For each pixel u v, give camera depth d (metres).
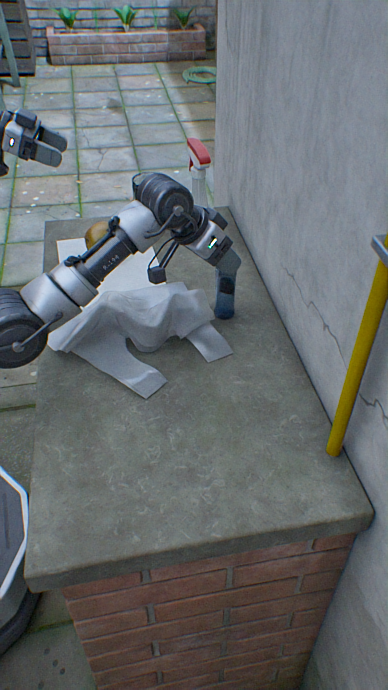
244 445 0.788
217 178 1.449
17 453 1.823
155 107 4.364
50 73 4.954
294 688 1.258
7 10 4.547
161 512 0.707
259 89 0.991
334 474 0.752
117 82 4.818
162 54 5.230
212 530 0.689
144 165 3.557
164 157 3.653
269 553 0.768
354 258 0.682
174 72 5.041
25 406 1.981
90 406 0.845
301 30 0.771
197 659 1.007
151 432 0.806
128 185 3.339
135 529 0.690
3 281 2.568
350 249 0.690
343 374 0.762
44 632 1.410
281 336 0.972
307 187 0.811
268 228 1.035
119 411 0.837
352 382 0.667
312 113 0.762
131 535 0.684
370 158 0.614
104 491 0.731
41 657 1.369
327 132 0.720
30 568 0.655
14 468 1.778
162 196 0.769
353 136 0.649
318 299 0.820
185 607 0.839
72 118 4.163
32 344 0.776
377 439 0.683
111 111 4.286
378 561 0.734
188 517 0.702
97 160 3.608
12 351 0.763
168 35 5.138
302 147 0.813
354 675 0.896
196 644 0.955
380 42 0.572
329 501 0.721
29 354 0.784
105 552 0.668
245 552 0.752
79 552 0.668
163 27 5.360
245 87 1.080
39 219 3.013
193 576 0.777
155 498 0.723
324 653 1.041
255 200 1.103
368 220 0.634
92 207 3.127
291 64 0.822
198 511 0.708
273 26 0.882
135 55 5.193
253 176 1.097
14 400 2.002
